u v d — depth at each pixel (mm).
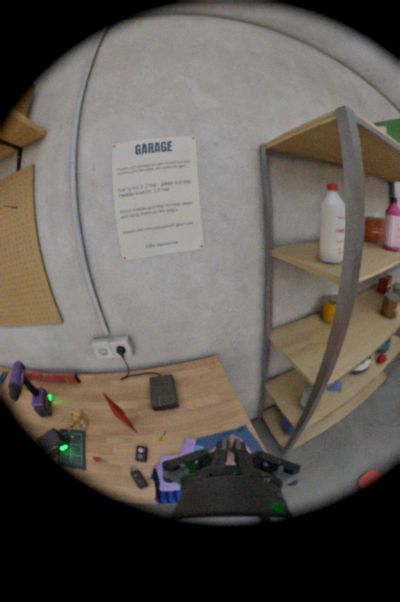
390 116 904
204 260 709
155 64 422
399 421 675
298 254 647
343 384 857
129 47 340
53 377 510
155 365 755
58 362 582
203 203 654
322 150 592
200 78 503
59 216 483
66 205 485
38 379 476
